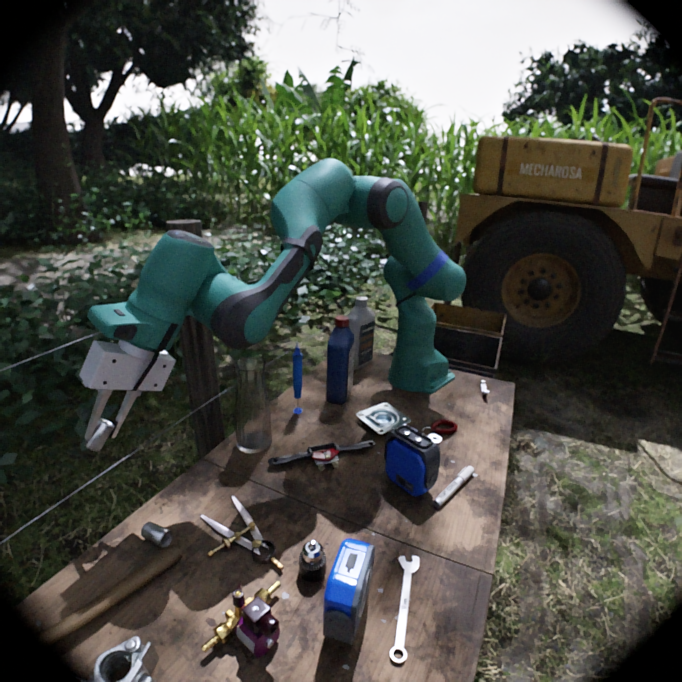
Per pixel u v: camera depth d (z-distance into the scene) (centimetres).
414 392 111.6
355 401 105.6
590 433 235.9
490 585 55.6
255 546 60.3
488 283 316.7
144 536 59.4
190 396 99.1
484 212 296.2
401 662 44.4
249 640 43.8
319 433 91.4
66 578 51.6
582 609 126.9
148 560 54.6
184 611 49.7
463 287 98.3
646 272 333.3
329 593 43.6
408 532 65.4
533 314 323.1
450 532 65.5
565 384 299.1
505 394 112.3
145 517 65.0
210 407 100.0
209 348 95.0
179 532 62.7
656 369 330.2
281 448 85.6
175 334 57.9
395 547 62.4
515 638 118.8
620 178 250.5
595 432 236.9
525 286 318.9
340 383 100.9
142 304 53.3
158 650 44.0
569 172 264.3
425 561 59.8
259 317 57.8
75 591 49.9
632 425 244.1
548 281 308.5
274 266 61.2
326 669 43.9
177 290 54.1
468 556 60.7
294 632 48.3
